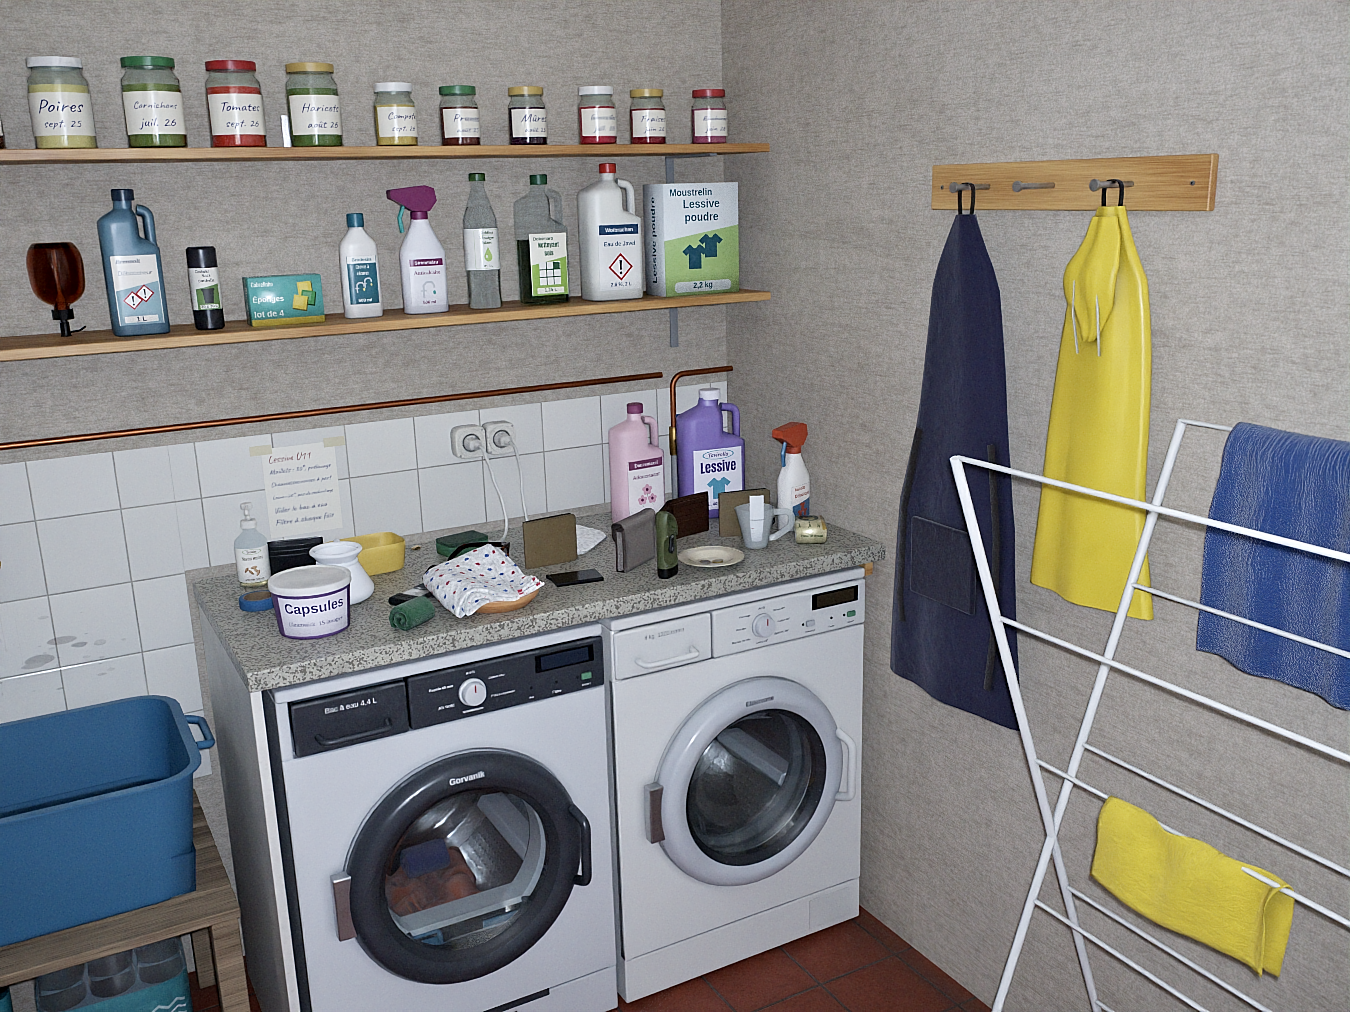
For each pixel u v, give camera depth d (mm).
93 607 2400
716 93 2623
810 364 2694
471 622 2146
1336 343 1630
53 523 2333
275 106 2372
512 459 2773
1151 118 1830
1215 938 1500
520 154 2383
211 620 2239
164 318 2195
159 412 2387
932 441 2259
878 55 2345
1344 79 1568
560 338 2772
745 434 2976
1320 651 1601
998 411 2107
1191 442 1854
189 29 2271
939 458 2244
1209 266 1781
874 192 2416
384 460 2627
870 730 2701
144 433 2366
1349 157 1577
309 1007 2172
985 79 2112
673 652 2358
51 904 2038
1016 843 2335
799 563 2443
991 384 2109
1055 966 2291
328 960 2141
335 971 2152
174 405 2398
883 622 2600
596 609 2234
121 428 2360
